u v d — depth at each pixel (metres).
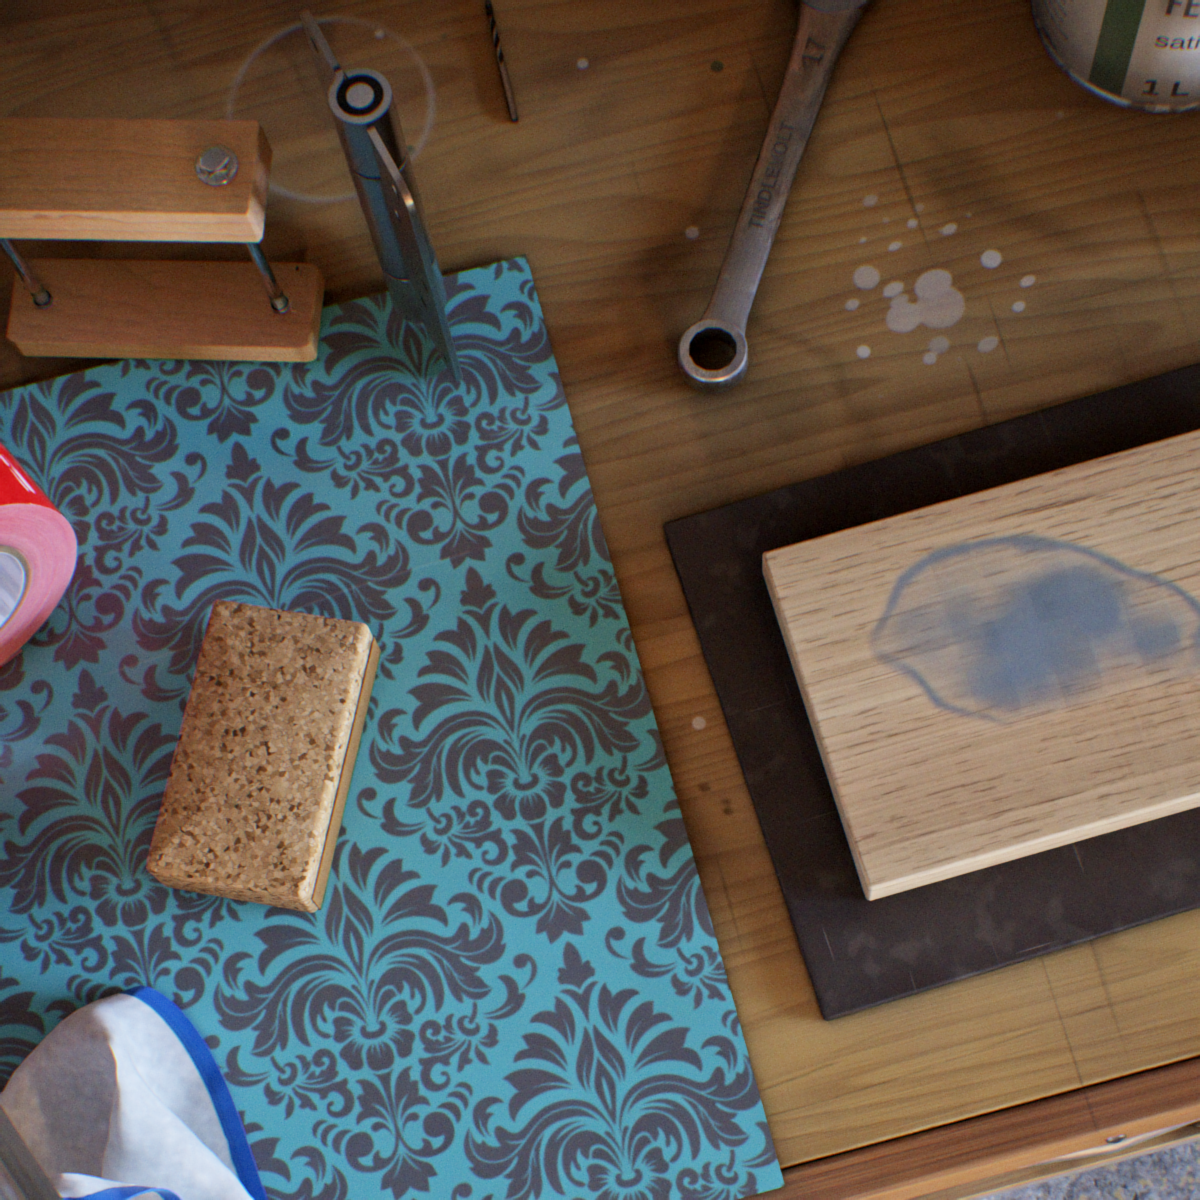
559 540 0.872
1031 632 0.831
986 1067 0.814
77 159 0.798
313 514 0.880
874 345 0.889
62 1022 0.820
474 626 0.865
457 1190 0.810
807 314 0.894
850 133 0.914
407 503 0.879
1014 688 0.826
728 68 0.924
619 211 0.910
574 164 0.916
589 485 0.877
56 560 0.836
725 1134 0.810
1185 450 0.847
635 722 0.852
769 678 0.852
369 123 0.764
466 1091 0.819
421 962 0.832
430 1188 0.811
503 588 0.868
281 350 0.884
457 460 0.883
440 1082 0.820
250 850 0.816
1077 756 0.818
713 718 0.853
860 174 0.909
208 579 0.875
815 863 0.833
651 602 0.866
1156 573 0.835
